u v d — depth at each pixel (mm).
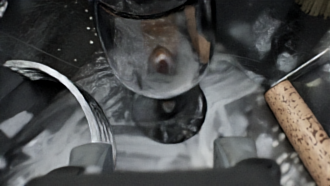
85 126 396
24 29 424
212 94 397
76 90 348
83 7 427
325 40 406
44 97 405
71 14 426
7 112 403
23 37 422
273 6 417
